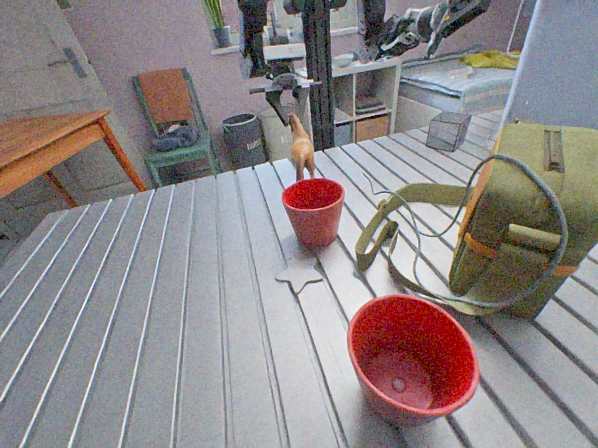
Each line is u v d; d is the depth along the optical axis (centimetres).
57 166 178.6
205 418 28.8
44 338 39.0
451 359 24.9
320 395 29.3
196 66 195.9
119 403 30.9
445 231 41.1
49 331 39.9
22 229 193.3
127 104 197.2
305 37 74.8
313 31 70.8
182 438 27.6
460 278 34.9
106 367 34.5
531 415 25.9
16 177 107.1
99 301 43.4
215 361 33.5
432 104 197.1
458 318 34.4
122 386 32.4
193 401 30.2
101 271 49.9
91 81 159.9
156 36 179.7
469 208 33.3
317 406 28.5
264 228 53.7
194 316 39.1
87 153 181.4
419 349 29.4
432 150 72.5
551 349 30.3
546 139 32.0
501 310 34.0
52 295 45.7
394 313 28.1
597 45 49.7
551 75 55.5
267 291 41.2
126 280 47.3
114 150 156.6
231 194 65.9
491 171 28.5
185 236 54.6
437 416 19.2
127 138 183.2
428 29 59.7
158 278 47.7
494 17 239.2
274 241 50.4
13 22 137.3
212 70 200.3
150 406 30.3
